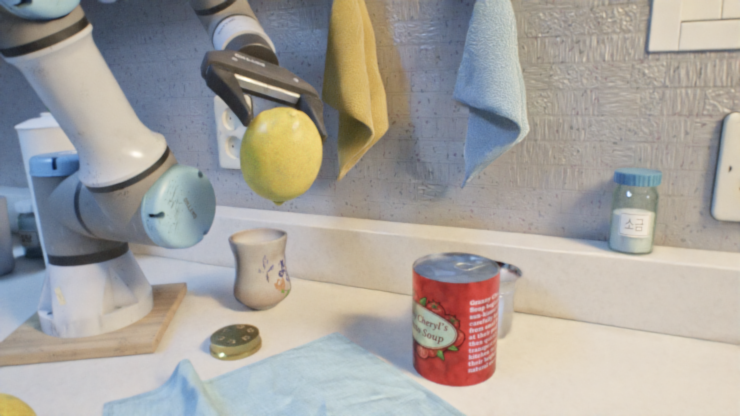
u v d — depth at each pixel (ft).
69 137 1.456
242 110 1.394
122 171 1.497
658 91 1.826
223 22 1.806
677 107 1.813
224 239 2.620
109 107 1.435
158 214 1.581
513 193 2.136
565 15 1.895
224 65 1.534
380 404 1.465
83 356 1.747
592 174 1.988
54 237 1.782
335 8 2.058
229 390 1.551
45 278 1.851
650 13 1.780
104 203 1.559
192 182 1.672
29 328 1.890
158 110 2.866
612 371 1.606
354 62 2.053
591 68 1.900
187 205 1.658
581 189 2.018
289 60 2.435
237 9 1.868
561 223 2.082
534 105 2.018
